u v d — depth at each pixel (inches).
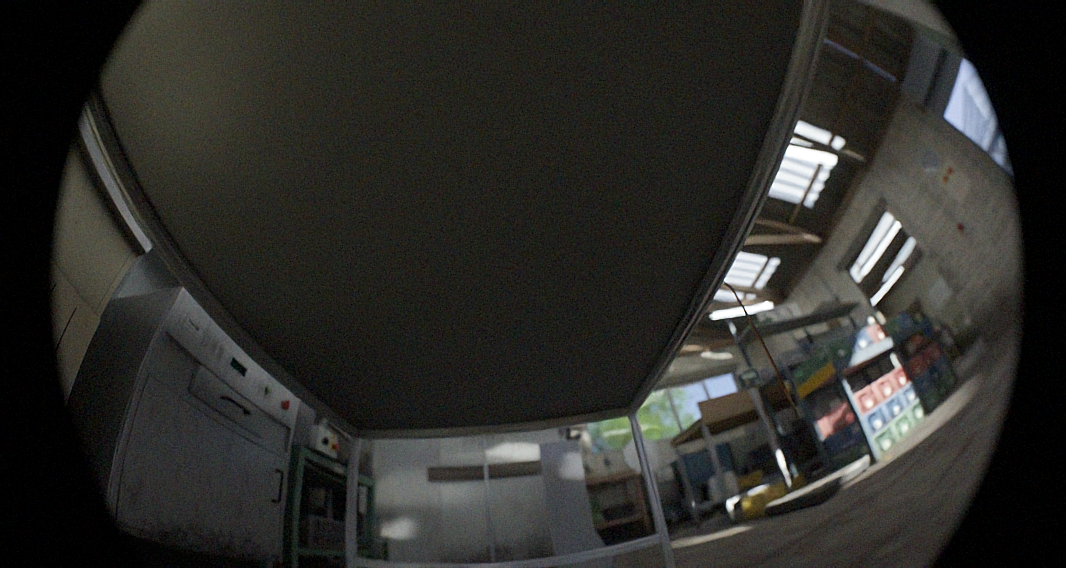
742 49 14.00
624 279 28.23
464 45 13.35
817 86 98.42
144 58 6.89
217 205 16.27
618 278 28.03
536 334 32.80
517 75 14.95
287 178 16.57
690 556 48.09
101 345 16.14
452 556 73.41
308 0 9.58
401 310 27.46
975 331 107.01
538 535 79.18
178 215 15.58
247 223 18.06
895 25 57.62
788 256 173.87
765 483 74.49
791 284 180.42
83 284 10.18
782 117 16.44
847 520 24.07
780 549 28.55
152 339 18.36
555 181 20.21
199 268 19.66
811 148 102.07
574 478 63.84
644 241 25.10
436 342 31.74
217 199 15.95
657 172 20.44
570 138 18.09
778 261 176.60
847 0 63.69
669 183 21.19
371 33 11.88
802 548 24.34
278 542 28.13
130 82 7.24
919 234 83.51
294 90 12.85
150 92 8.65
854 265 160.06
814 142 111.47
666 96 16.43
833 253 142.71
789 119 16.16
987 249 46.52
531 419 52.14
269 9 9.10
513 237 23.19
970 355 73.70
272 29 9.96
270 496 30.67
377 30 11.84
